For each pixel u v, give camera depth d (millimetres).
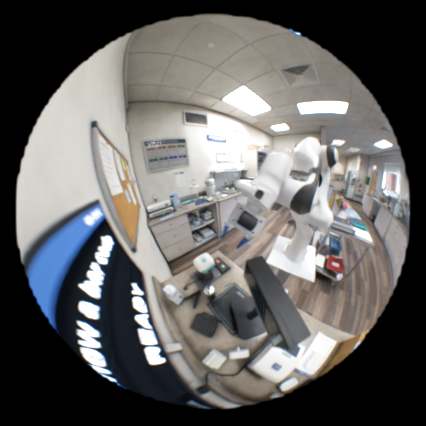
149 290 324
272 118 1990
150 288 347
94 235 93
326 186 321
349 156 2815
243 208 260
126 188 593
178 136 1577
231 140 2342
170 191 1841
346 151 2399
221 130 2069
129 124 994
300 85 520
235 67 529
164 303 341
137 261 376
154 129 1279
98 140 183
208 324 245
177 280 519
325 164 288
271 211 3084
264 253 1624
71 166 85
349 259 786
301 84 487
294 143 3022
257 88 923
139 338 53
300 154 273
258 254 1632
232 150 2465
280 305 125
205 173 2196
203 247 1994
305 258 479
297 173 3457
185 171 1904
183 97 1151
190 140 1742
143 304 129
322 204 329
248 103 1431
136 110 948
